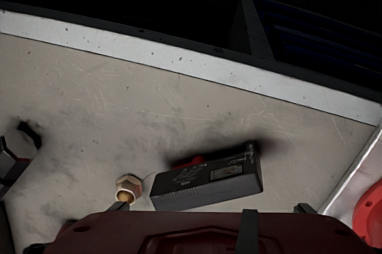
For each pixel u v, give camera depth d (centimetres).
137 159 39.8
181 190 33.8
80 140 39.4
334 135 36.3
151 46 33.7
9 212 46.3
